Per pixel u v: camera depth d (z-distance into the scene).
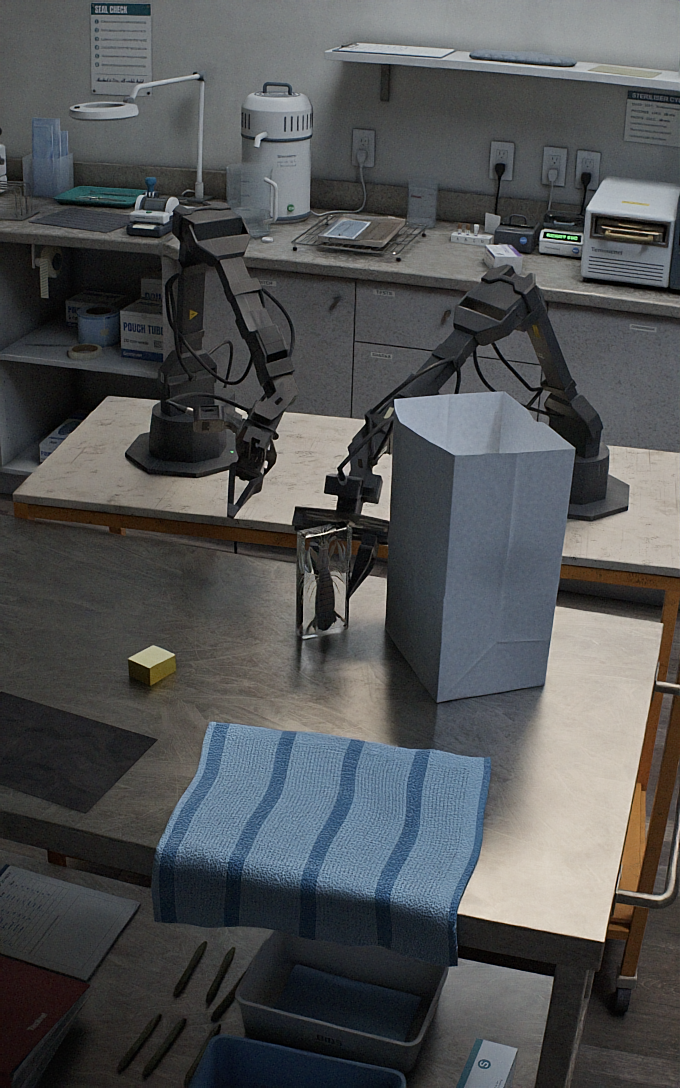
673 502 2.274
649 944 2.634
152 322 4.082
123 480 2.288
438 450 1.665
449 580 1.704
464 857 1.489
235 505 2.028
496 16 3.854
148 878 2.783
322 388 3.834
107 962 2.281
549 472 1.672
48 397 4.577
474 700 1.784
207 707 1.752
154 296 4.294
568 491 1.692
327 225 3.925
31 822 1.537
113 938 2.326
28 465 4.359
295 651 1.883
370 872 1.465
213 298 3.813
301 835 1.517
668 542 2.138
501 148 4.011
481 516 1.676
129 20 4.169
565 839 1.528
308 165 4.018
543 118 3.945
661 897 1.478
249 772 1.623
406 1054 2.043
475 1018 2.190
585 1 3.762
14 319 4.259
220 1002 2.208
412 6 3.911
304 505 2.220
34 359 4.150
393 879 1.454
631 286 3.559
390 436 1.958
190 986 2.239
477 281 3.555
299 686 1.804
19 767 1.617
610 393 3.598
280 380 2.083
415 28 3.937
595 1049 2.379
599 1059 2.357
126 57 4.225
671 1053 2.367
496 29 3.871
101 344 4.240
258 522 2.166
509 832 1.538
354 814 1.556
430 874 1.464
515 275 2.054
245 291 2.119
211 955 2.309
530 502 1.684
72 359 4.142
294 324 3.777
